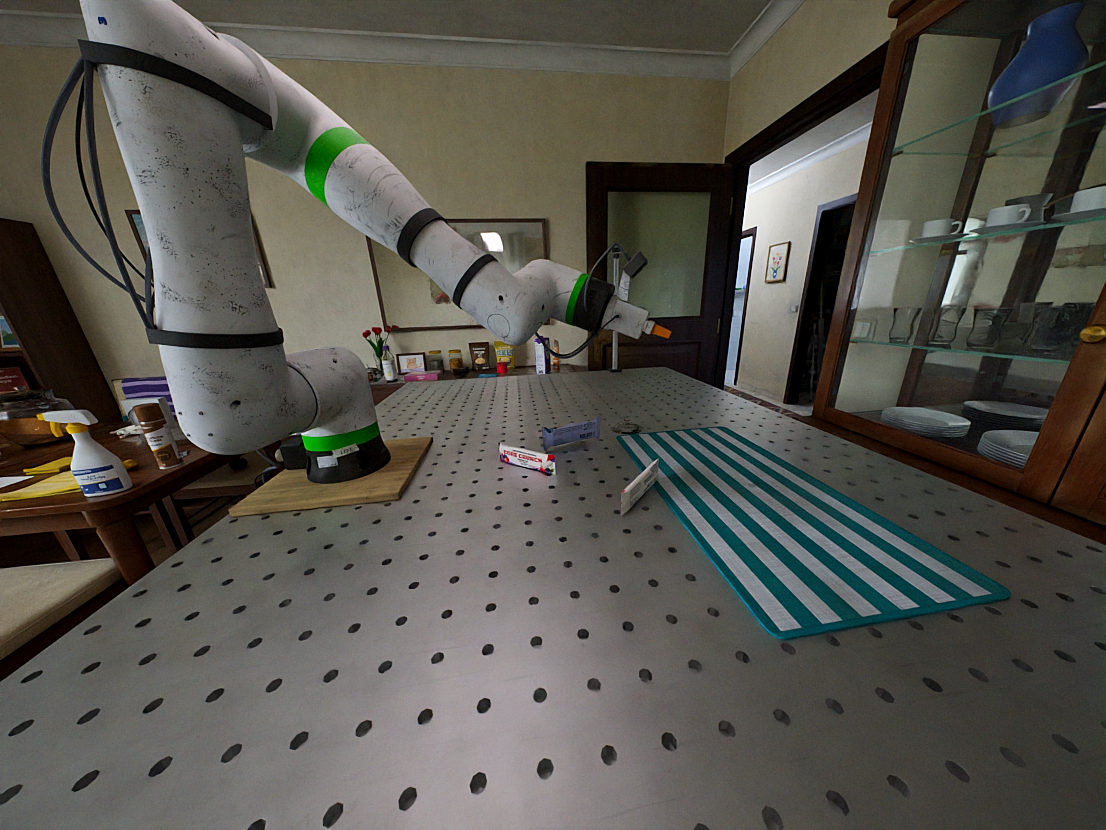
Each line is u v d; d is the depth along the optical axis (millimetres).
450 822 231
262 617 392
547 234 2198
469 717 290
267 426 486
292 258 2050
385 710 297
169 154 361
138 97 340
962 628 352
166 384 1893
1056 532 485
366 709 298
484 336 2340
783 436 847
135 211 1863
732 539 487
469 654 342
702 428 907
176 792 250
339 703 303
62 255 1900
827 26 1441
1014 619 360
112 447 1319
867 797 236
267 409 479
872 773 248
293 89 462
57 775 262
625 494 544
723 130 2151
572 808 236
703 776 249
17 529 989
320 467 655
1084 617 359
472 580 435
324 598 417
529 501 605
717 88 2077
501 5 1603
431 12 1628
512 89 1943
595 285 639
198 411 436
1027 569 423
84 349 2017
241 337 434
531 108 1982
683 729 277
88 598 1002
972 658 323
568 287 637
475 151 2009
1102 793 235
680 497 594
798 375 3907
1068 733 267
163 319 405
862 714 283
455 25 1708
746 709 289
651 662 329
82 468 930
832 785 243
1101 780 241
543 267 642
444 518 564
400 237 537
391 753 268
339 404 616
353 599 412
